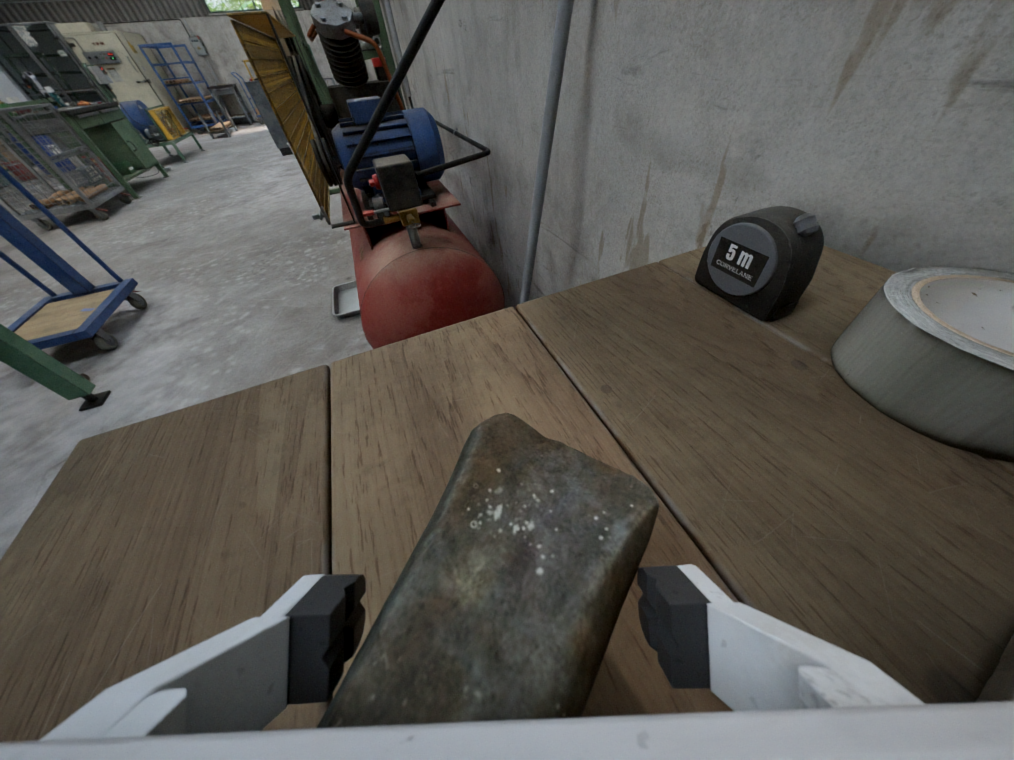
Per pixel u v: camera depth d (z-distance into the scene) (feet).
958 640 0.371
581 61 1.834
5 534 3.412
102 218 11.036
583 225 2.355
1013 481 0.487
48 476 3.886
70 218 11.524
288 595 0.241
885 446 0.540
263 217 10.111
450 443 0.605
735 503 0.493
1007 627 0.376
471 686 0.203
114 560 0.499
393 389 0.713
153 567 0.488
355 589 0.259
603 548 0.264
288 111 2.958
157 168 15.948
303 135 3.336
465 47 3.252
